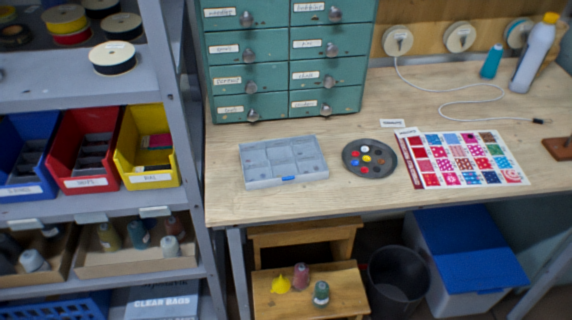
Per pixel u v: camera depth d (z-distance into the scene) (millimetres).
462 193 1020
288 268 1631
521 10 1339
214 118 1191
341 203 998
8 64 915
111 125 1251
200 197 1093
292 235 1513
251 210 983
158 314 1571
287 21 993
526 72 1255
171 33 1012
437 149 1129
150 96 858
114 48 905
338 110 1207
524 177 1057
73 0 1156
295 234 1511
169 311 1579
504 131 1182
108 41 985
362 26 1027
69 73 891
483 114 1236
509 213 1796
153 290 1640
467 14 1325
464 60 1467
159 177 1102
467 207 1753
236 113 1168
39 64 915
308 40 1034
